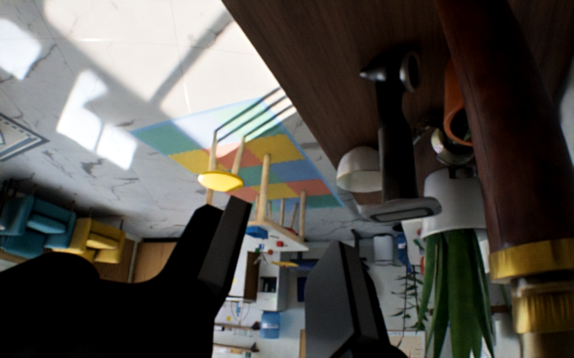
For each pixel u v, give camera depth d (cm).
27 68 130.8
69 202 351.6
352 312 6.8
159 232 463.6
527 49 16.1
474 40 17.5
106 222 433.4
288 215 338.4
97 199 330.6
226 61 132.5
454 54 19.5
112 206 352.0
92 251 392.1
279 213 333.6
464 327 46.2
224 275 6.0
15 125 181.7
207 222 7.8
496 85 15.7
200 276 5.7
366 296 7.6
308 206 305.5
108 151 217.8
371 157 50.8
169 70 138.0
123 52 126.1
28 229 311.0
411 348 349.4
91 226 353.3
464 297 48.7
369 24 30.5
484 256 108.3
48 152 222.3
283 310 415.0
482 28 17.2
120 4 102.0
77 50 122.8
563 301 11.5
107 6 102.3
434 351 58.1
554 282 11.9
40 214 297.2
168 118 175.9
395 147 28.9
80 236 340.8
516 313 13.2
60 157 230.4
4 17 99.0
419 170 61.3
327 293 8.4
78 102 160.5
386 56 31.9
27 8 97.2
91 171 255.1
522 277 13.2
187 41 121.4
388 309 378.4
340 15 29.7
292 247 244.6
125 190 295.9
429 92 39.6
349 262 8.6
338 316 7.3
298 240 230.6
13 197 310.0
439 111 43.1
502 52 16.0
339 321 7.1
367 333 6.4
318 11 29.5
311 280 10.0
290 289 437.3
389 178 28.3
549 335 11.4
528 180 13.3
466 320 46.7
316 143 195.3
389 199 27.6
